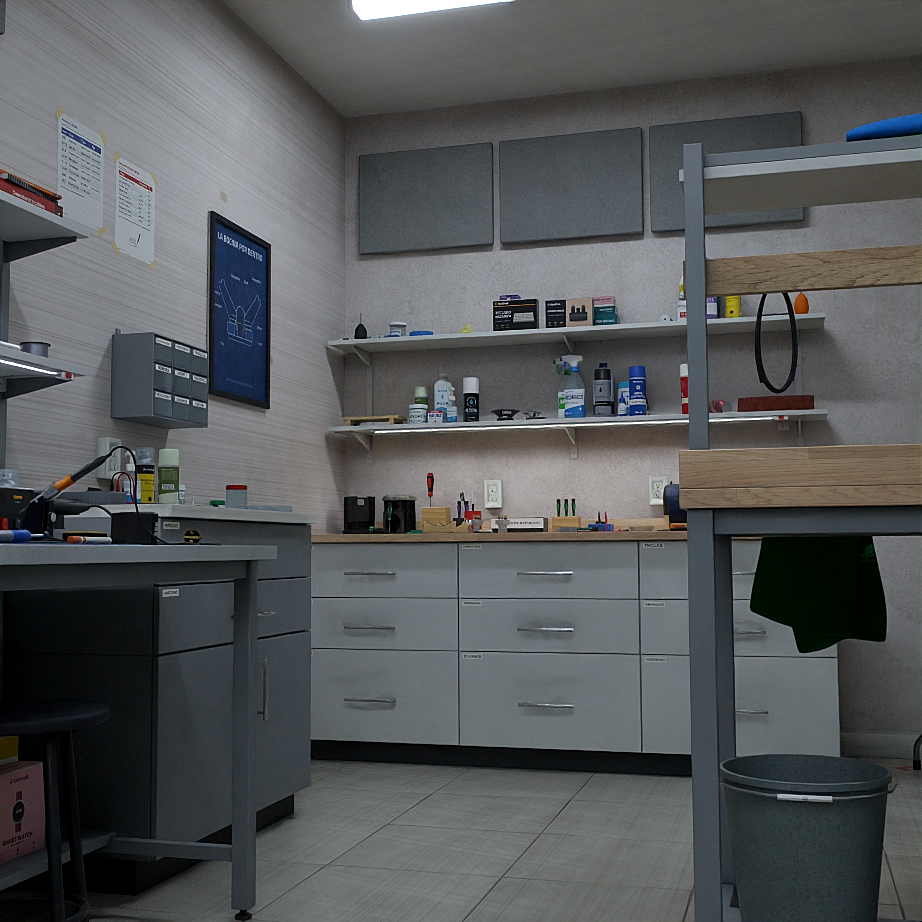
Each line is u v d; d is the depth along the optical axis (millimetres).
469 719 4259
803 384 4604
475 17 4235
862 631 2363
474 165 4987
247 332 4200
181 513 2793
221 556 2343
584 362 4844
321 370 4876
